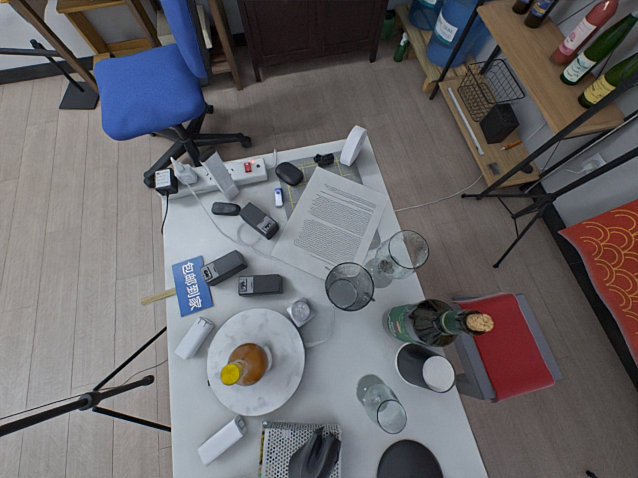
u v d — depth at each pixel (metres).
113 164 1.596
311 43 1.646
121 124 1.069
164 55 1.160
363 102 1.751
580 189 1.268
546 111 1.034
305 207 0.677
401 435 0.521
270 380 0.513
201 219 0.671
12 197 1.525
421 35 1.802
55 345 1.268
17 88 1.791
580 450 1.133
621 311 0.974
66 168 1.587
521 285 1.360
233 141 1.555
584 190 1.252
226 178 0.610
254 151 1.626
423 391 0.546
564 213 1.367
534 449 1.134
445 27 1.501
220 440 0.489
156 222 1.474
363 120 1.703
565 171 1.318
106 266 1.393
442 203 1.511
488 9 1.228
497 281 1.367
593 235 1.010
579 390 1.206
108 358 1.250
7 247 1.428
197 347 0.557
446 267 1.391
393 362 0.564
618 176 1.113
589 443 1.141
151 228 1.462
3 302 1.333
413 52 1.835
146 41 1.676
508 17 1.210
